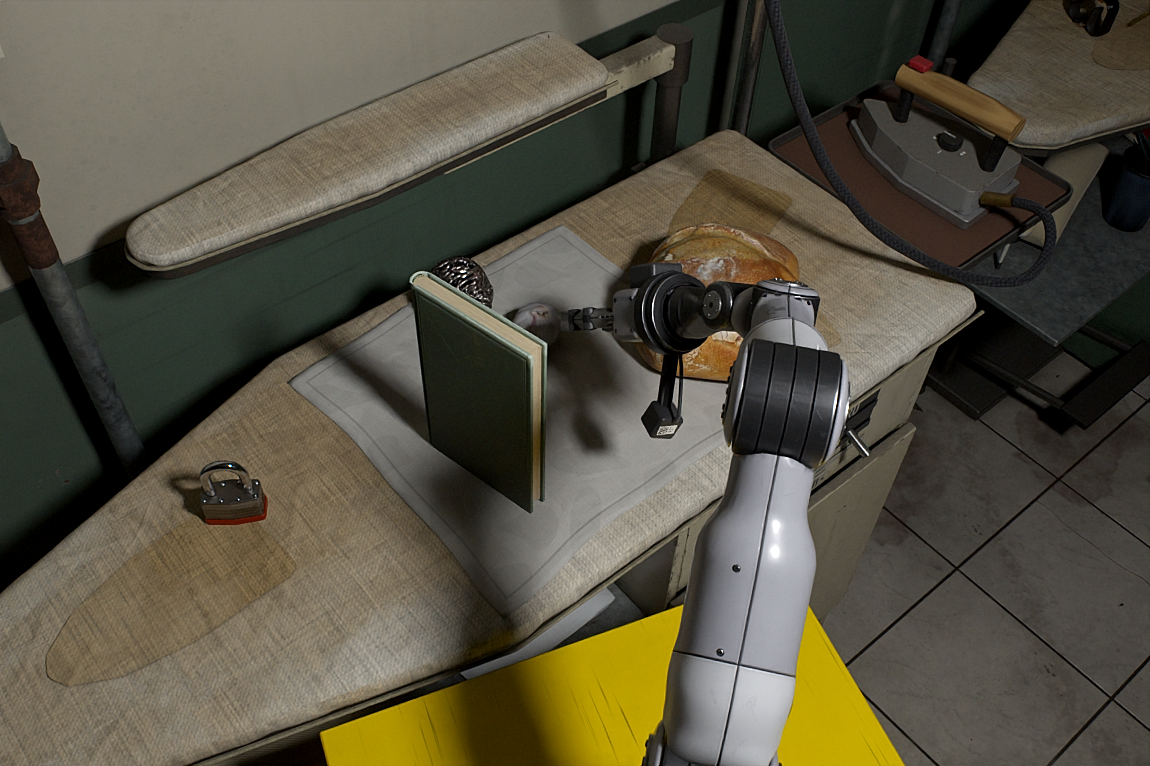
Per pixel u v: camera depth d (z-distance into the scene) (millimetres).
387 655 888
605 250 1217
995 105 1231
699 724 596
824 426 569
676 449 1035
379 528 968
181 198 990
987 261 1684
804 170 1352
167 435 1259
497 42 1221
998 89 1449
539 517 980
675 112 1331
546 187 1436
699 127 1583
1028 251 1702
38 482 1175
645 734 875
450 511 980
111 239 1049
